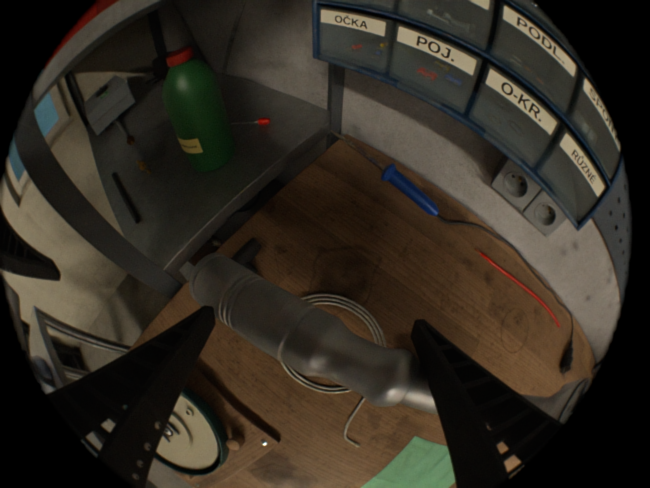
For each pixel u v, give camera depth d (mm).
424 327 87
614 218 107
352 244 372
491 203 367
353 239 376
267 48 441
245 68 538
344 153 458
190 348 71
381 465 207
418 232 380
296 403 266
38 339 228
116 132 506
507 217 354
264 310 89
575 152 96
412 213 397
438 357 68
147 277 292
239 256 339
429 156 407
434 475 176
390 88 356
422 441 221
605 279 161
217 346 301
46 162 92
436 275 346
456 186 407
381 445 227
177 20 489
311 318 87
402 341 303
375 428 243
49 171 100
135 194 388
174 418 204
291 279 348
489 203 370
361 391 75
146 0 80
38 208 488
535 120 118
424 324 90
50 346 264
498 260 353
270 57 460
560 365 223
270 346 85
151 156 435
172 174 406
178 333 72
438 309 322
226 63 552
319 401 267
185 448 181
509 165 258
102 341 652
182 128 313
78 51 59
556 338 260
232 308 93
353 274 351
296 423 251
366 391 73
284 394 272
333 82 378
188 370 67
